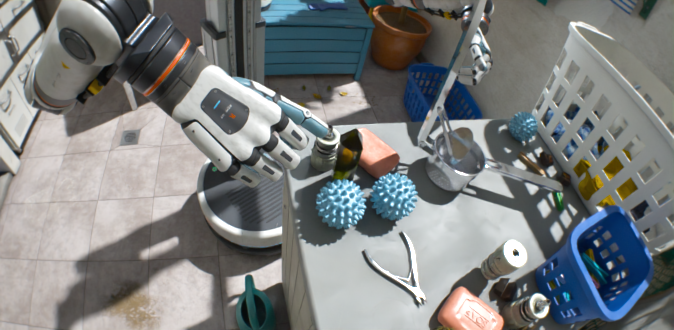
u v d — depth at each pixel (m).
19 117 1.202
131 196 1.316
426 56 2.467
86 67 0.198
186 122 0.240
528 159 0.588
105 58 0.176
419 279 0.395
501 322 0.340
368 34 1.926
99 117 1.577
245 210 1.137
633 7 0.769
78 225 1.139
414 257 0.409
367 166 0.483
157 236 1.227
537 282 0.404
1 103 1.016
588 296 0.295
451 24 2.085
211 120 0.244
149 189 1.366
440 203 0.486
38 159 1.280
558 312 0.355
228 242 1.175
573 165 0.564
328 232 0.420
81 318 0.885
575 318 0.326
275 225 1.123
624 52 0.621
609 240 0.416
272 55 1.886
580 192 0.547
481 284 0.401
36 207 1.111
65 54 0.173
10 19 1.012
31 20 1.228
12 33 1.059
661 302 0.382
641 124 0.385
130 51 0.187
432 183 0.510
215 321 1.058
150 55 0.191
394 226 0.444
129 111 1.657
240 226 1.091
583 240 0.454
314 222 0.426
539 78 1.407
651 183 0.372
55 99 0.253
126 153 1.465
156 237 1.223
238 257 1.258
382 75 2.332
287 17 1.768
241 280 1.195
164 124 1.647
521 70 1.524
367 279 0.385
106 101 1.670
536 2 1.330
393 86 2.264
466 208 0.488
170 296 1.074
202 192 1.146
